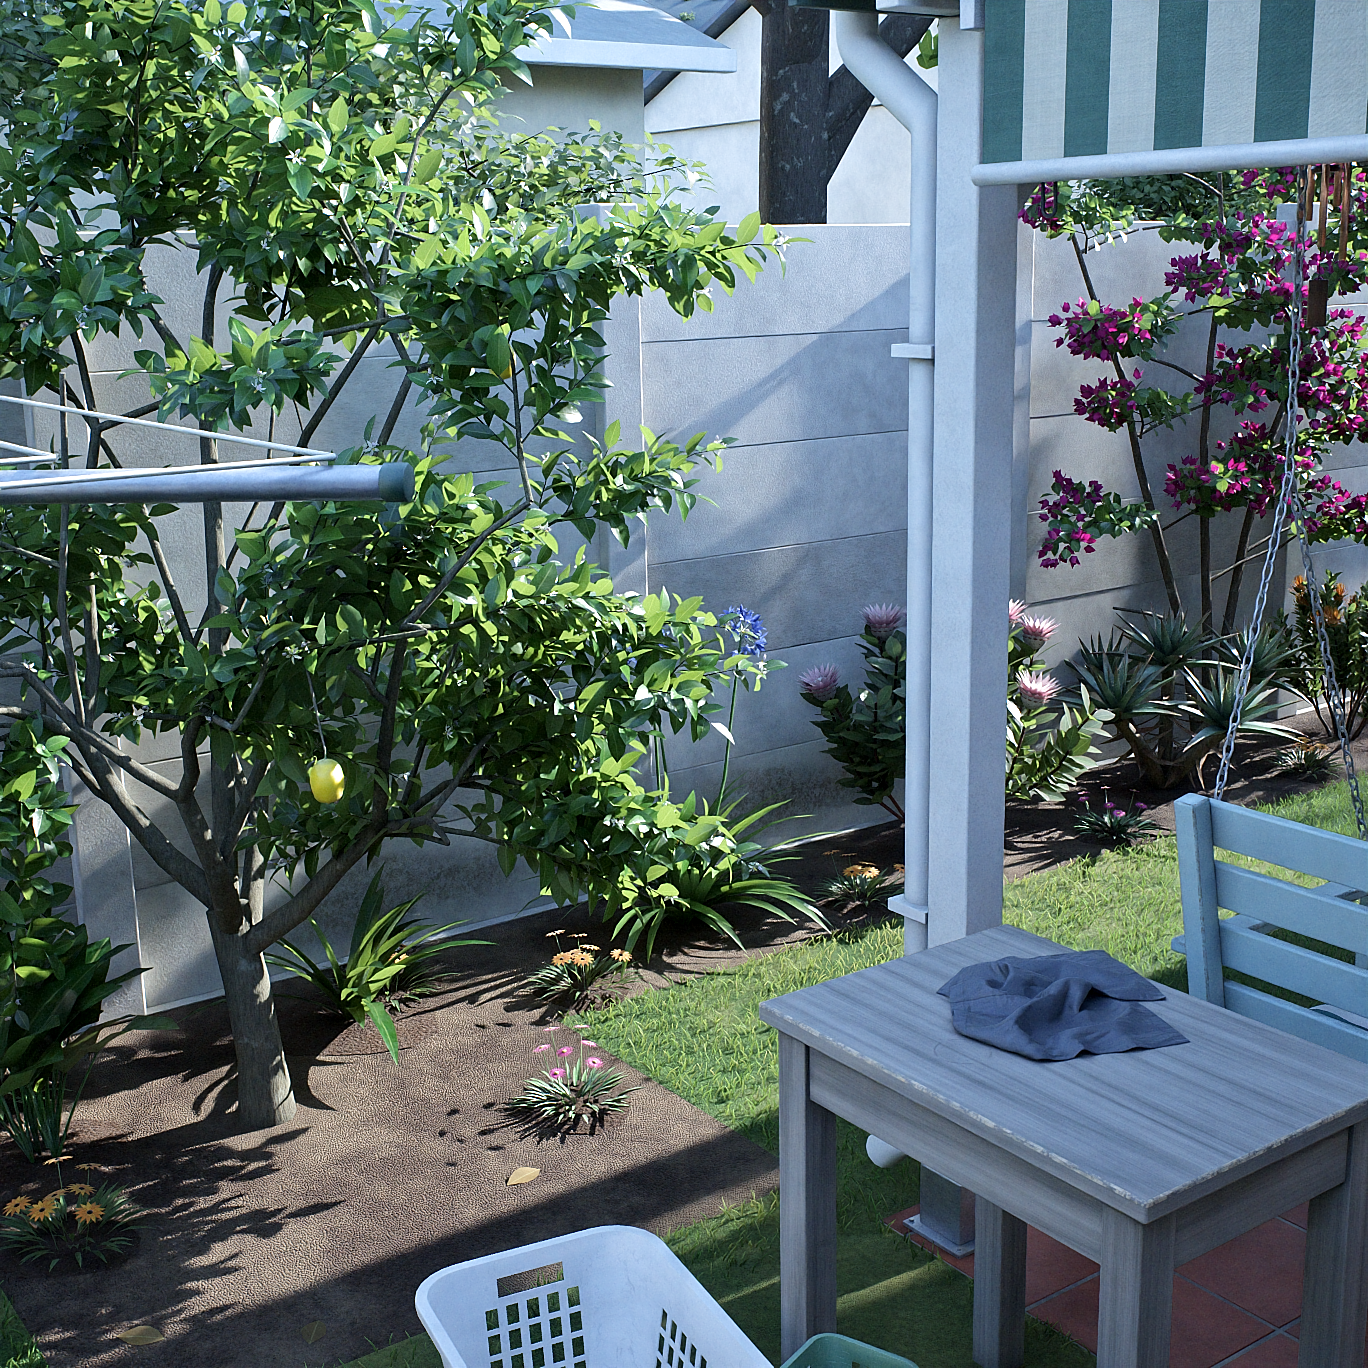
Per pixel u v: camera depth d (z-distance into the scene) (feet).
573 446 15.729
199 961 14.538
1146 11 7.714
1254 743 21.294
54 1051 10.905
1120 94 7.895
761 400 16.851
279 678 10.166
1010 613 16.789
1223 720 18.469
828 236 16.964
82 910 13.745
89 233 13.009
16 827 11.287
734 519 16.920
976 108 9.121
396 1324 9.996
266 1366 9.641
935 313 9.593
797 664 17.704
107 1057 13.485
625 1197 11.296
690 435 16.445
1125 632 19.674
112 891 13.844
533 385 10.360
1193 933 9.088
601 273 10.350
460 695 11.374
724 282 11.158
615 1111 12.390
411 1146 12.014
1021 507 18.944
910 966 8.639
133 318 10.753
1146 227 18.847
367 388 14.489
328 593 10.119
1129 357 18.166
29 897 11.286
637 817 11.532
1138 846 17.715
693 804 11.851
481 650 10.945
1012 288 9.473
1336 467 22.291
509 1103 12.597
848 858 17.559
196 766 10.598
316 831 11.665
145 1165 11.841
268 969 14.914
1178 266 18.722
